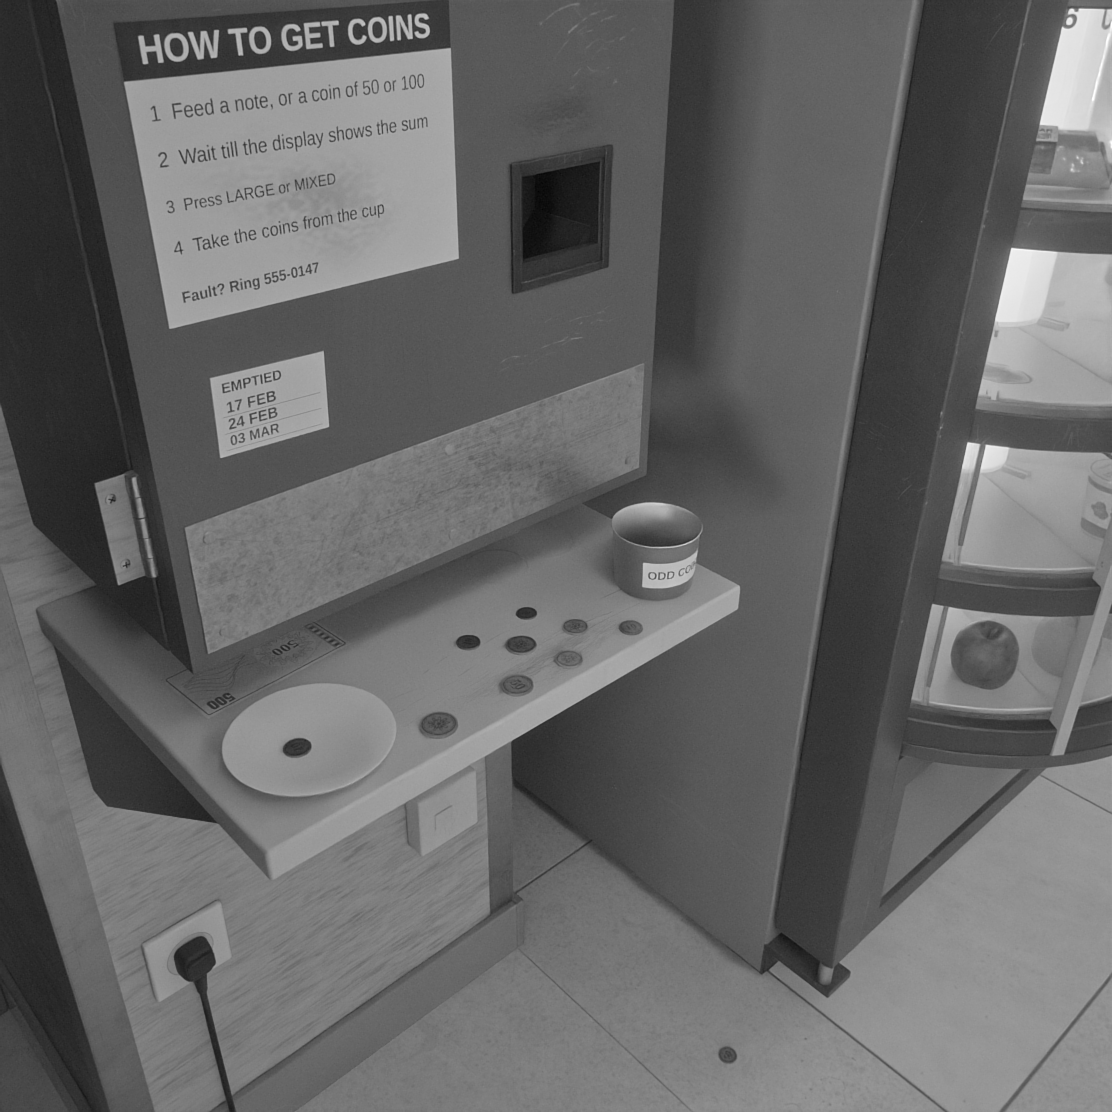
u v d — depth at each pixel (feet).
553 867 5.704
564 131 2.475
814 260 3.526
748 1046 4.852
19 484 2.836
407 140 2.211
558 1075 4.728
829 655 4.078
